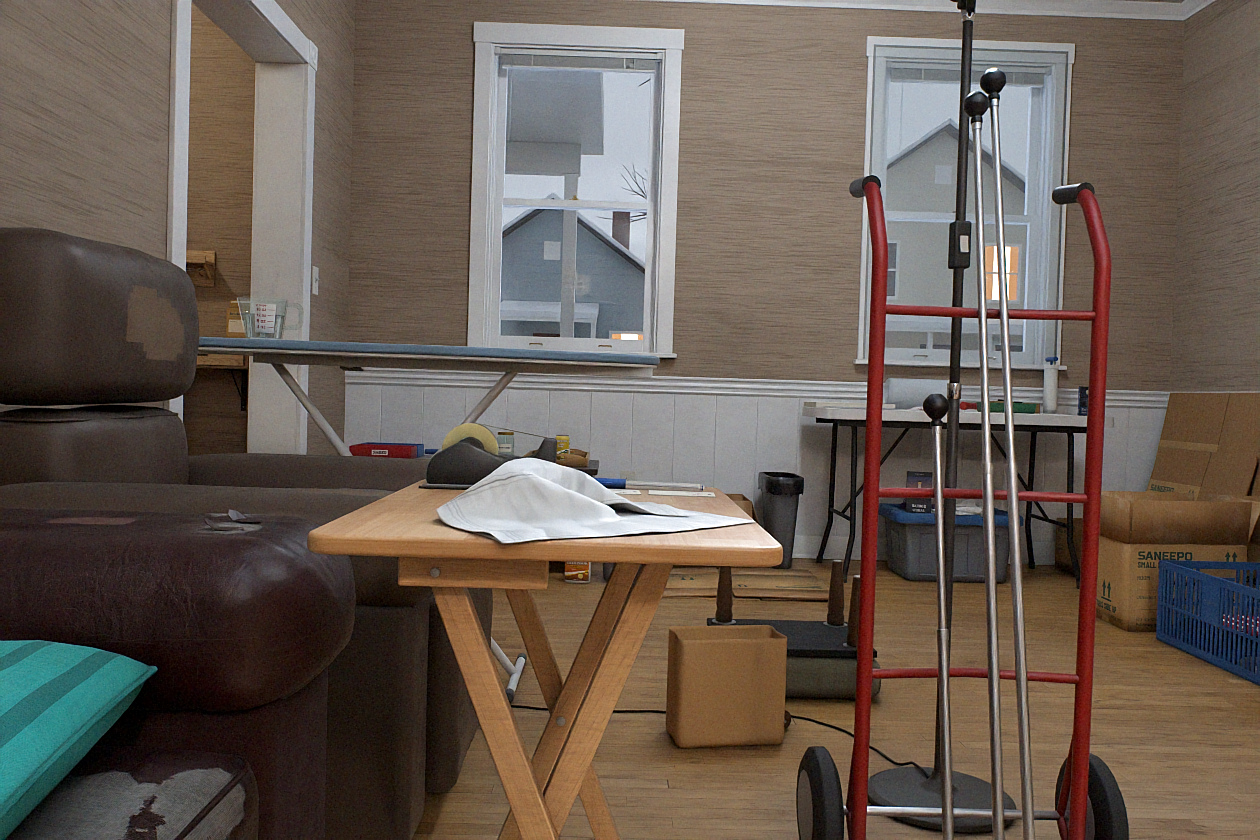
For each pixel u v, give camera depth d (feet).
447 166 15.652
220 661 3.064
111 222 8.271
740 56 15.689
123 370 5.784
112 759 2.781
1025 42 15.696
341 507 4.769
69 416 5.492
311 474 6.992
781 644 7.227
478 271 15.641
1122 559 11.419
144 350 5.965
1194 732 7.815
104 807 2.502
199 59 15.551
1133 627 11.279
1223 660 9.743
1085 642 5.085
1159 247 15.866
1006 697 8.597
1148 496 12.311
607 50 15.664
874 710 8.125
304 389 13.397
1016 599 4.820
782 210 15.754
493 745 2.669
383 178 15.639
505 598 12.045
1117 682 9.173
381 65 15.600
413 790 4.926
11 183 6.893
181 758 2.859
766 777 6.622
